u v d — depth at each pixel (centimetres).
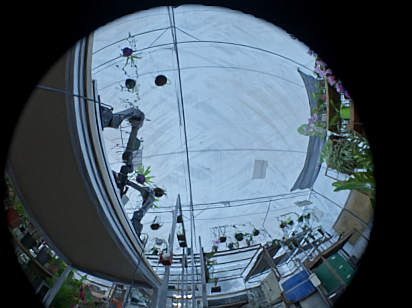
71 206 31.9
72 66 9.8
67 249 49.4
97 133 25.0
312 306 52.7
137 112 51.8
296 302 81.9
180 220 188.3
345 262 61.8
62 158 23.7
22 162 21.3
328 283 65.0
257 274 447.9
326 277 72.8
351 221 146.5
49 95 13.5
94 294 349.4
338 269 62.0
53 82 11.8
